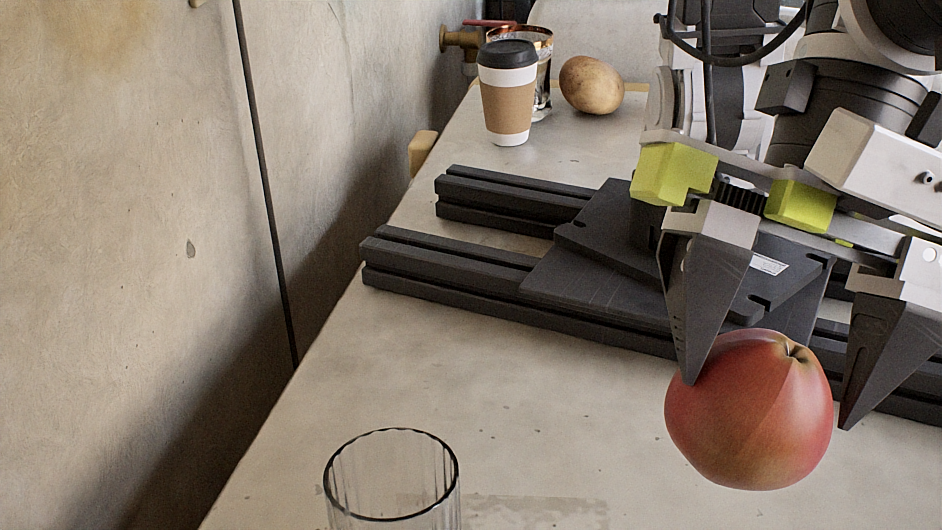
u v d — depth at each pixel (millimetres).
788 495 569
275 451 619
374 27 1188
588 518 559
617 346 704
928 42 340
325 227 1077
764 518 554
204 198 788
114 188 658
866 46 359
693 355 383
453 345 715
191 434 801
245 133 854
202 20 759
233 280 855
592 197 820
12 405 572
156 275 723
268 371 952
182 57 734
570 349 706
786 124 395
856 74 376
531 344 713
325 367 697
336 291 1133
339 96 1085
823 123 381
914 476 580
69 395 628
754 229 375
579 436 621
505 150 1027
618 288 692
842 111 337
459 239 858
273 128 913
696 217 379
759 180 397
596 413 641
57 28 583
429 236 781
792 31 463
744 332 399
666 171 366
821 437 379
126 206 675
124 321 685
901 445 605
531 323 731
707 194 402
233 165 836
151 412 734
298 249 1002
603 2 1246
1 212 548
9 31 542
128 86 664
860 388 398
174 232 744
